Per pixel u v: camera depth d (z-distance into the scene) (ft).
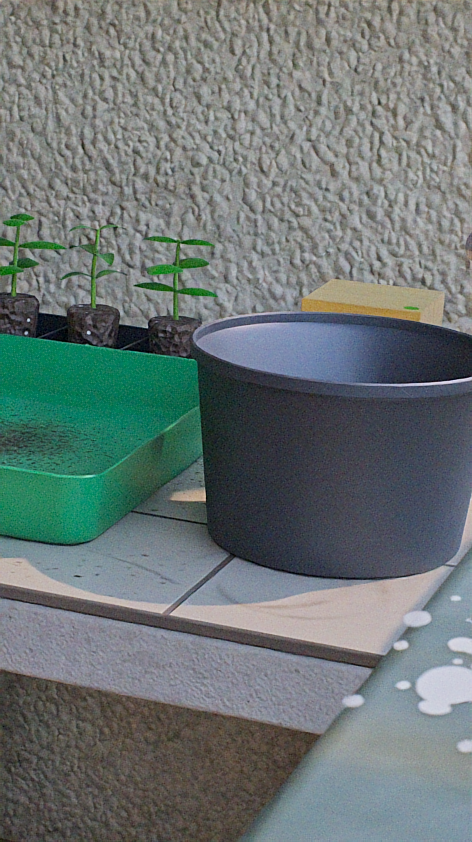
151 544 3.596
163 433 3.810
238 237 4.976
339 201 4.861
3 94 5.109
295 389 3.338
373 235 4.851
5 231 5.200
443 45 4.680
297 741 5.255
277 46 4.823
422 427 3.387
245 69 4.865
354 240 4.871
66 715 5.489
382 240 4.846
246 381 3.386
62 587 3.347
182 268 4.697
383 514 3.427
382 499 3.415
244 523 3.505
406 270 4.843
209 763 5.365
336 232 4.883
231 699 3.240
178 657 3.256
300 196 4.893
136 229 5.068
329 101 4.810
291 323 3.862
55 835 5.597
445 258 4.802
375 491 3.406
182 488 3.946
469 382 3.400
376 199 4.827
